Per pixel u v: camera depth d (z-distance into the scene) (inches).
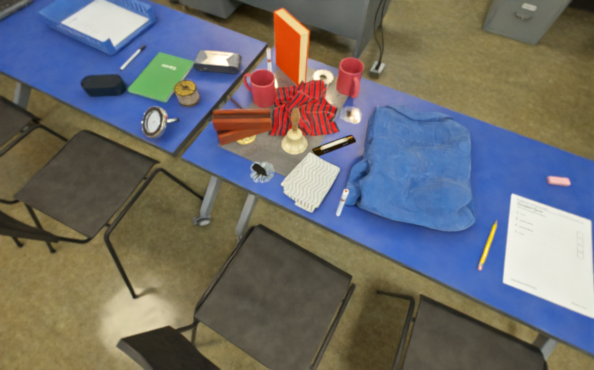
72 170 50.47
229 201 67.58
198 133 76.34
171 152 38.08
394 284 59.76
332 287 42.15
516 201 35.73
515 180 37.13
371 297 58.51
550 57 92.73
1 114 55.46
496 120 80.34
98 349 53.45
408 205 33.94
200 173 70.84
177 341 32.08
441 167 35.15
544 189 36.61
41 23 49.50
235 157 37.90
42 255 61.07
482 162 38.29
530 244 33.27
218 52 44.90
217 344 54.19
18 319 55.46
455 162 35.04
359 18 71.61
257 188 35.89
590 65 91.37
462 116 41.85
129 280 59.11
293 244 45.41
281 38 40.73
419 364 38.19
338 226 33.83
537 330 29.70
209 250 62.24
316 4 73.81
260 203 67.50
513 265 32.12
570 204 35.72
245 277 42.81
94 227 45.56
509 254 32.68
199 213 66.07
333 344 54.56
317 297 41.60
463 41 95.50
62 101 42.05
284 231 64.50
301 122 40.12
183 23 50.23
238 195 68.33
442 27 98.65
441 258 32.34
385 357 53.76
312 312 40.77
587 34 98.44
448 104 82.70
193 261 61.10
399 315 57.08
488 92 85.16
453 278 31.37
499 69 89.73
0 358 52.51
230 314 40.28
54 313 56.05
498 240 33.43
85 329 54.90
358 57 83.03
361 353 53.98
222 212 66.29
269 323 39.94
